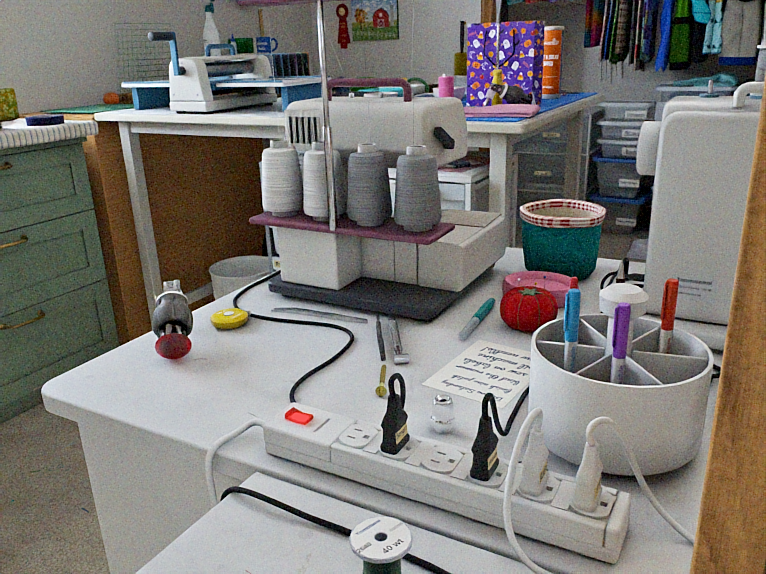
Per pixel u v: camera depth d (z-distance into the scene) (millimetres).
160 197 2625
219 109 2104
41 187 2113
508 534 474
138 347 869
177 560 502
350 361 809
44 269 2161
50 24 2635
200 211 2827
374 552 426
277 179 965
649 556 489
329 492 576
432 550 503
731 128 735
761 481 324
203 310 985
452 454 561
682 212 786
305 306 986
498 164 1689
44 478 1844
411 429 662
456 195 1730
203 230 2858
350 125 956
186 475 723
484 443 519
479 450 519
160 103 2383
